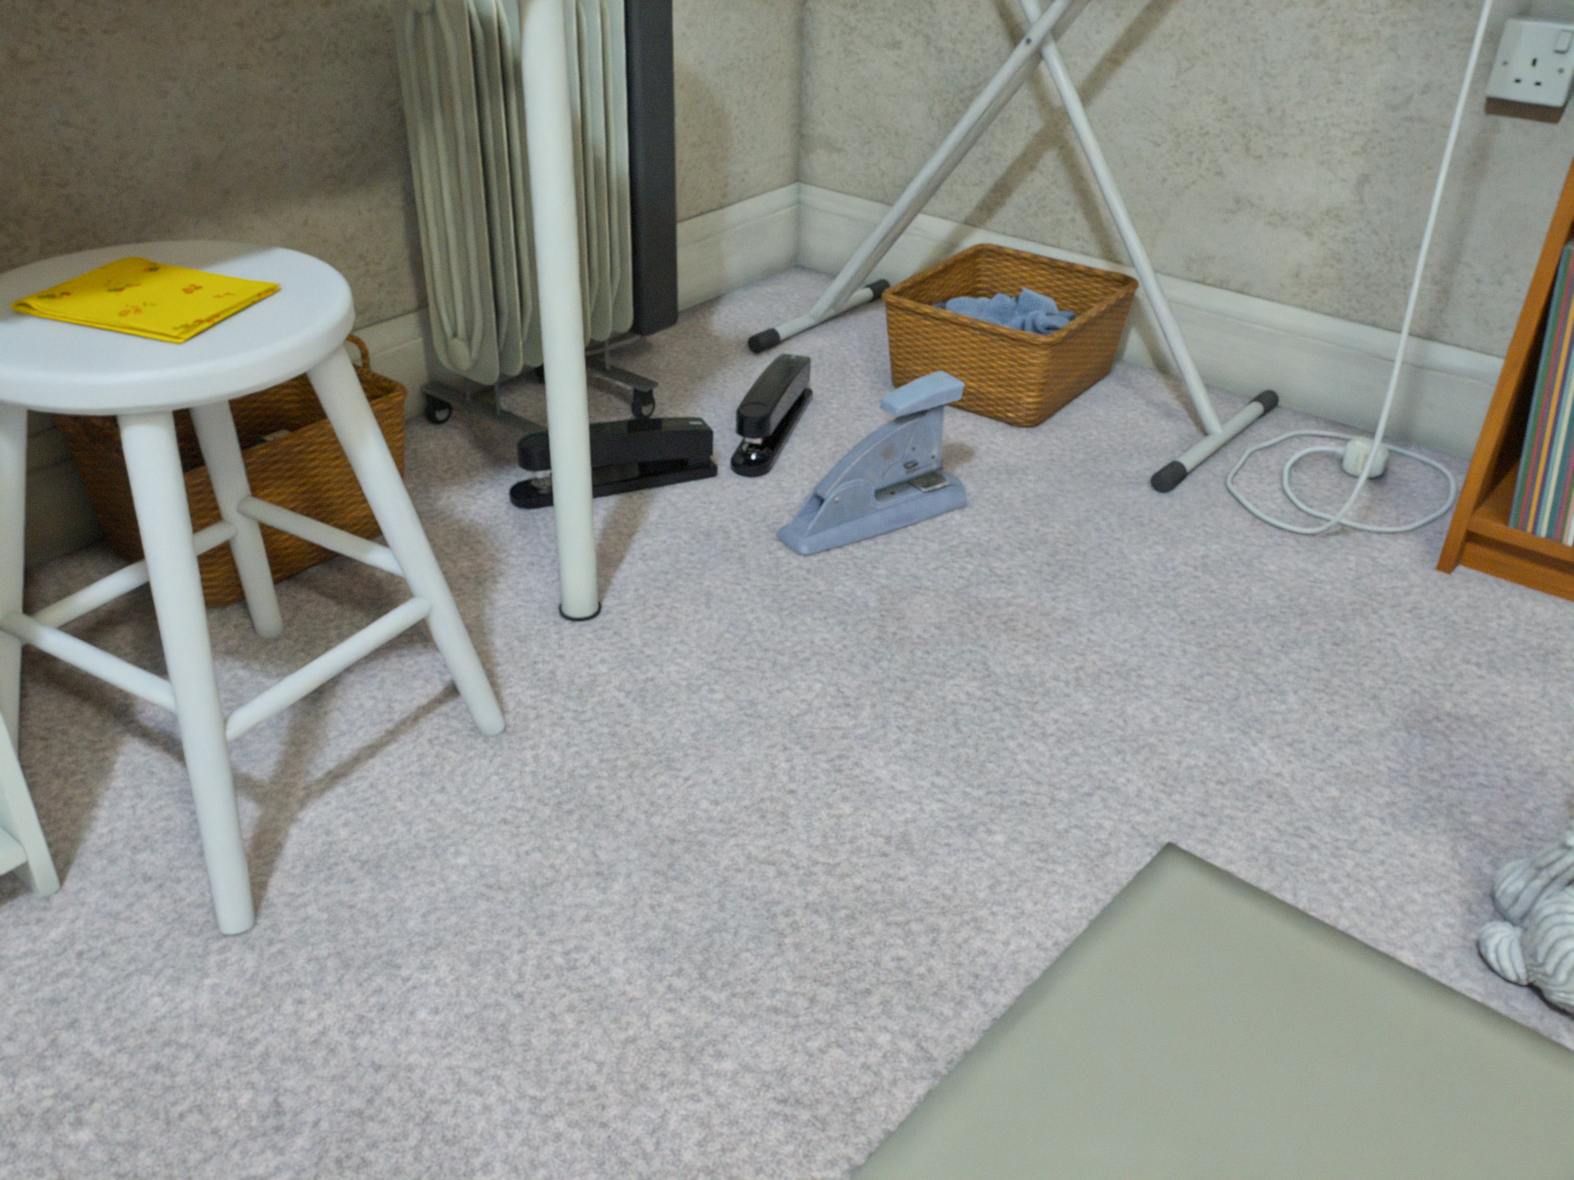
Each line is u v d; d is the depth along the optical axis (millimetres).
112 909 1154
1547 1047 1063
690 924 1150
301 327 1041
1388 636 1533
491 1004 1076
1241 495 1786
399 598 1556
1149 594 1596
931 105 2228
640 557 1641
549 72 1222
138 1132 979
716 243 2319
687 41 2128
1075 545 1686
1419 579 1636
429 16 1570
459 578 1594
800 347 2189
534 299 1784
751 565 1631
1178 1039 1058
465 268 1718
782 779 1307
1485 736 1387
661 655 1473
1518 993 1111
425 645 1480
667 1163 964
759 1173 959
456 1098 1005
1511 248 1782
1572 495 1529
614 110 1782
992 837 1246
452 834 1235
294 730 1355
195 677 1058
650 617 1534
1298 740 1375
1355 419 1977
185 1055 1033
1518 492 1563
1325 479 1844
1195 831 1259
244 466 1466
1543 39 1640
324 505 1576
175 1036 1047
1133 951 1131
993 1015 1077
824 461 1860
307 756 1322
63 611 1233
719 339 2209
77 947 1119
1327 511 1771
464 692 1323
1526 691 1453
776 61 2302
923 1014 1077
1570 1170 975
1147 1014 1078
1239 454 1902
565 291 1329
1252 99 1909
